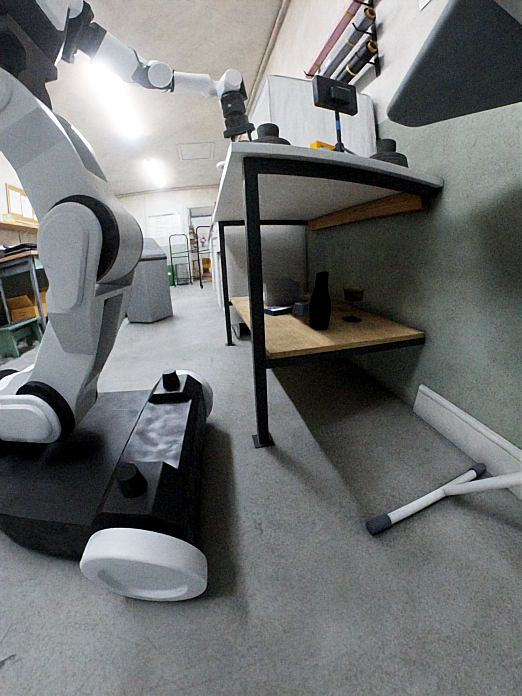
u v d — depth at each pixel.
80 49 0.352
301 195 0.789
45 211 0.279
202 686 0.182
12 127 0.204
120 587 0.271
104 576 0.259
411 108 0.322
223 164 1.437
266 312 1.013
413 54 0.429
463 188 0.468
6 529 0.284
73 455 0.426
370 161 0.470
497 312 0.456
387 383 0.946
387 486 0.512
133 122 2.291
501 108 0.300
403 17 0.395
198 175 4.745
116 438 0.490
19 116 0.199
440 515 0.404
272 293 1.146
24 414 0.341
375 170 0.494
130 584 0.279
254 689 0.180
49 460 0.402
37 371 0.364
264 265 1.553
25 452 0.412
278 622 0.268
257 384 0.634
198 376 0.760
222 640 0.242
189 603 0.296
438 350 0.668
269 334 0.755
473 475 0.454
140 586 0.284
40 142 0.233
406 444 0.637
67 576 0.303
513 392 0.426
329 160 0.460
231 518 0.473
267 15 1.032
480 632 0.189
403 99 0.300
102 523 0.284
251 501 0.516
